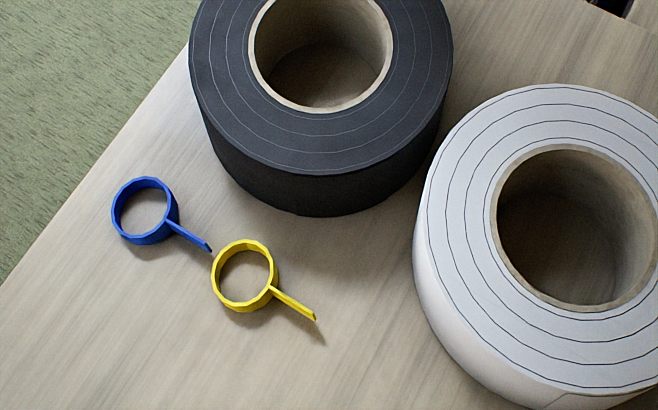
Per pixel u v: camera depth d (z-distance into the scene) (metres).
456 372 0.345
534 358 0.299
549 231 0.374
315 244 0.373
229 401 0.341
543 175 0.363
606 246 0.371
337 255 0.370
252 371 0.346
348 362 0.347
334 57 0.421
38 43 1.634
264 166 0.340
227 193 0.386
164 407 0.340
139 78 1.594
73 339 0.354
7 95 1.578
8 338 0.355
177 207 0.381
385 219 0.378
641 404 0.338
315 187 0.345
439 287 0.313
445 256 0.318
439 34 0.368
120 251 0.373
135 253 0.372
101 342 0.353
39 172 1.500
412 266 0.367
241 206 0.382
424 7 0.375
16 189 1.485
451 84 0.412
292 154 0.340
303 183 0.343
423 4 0.376
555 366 0.298
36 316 0.359
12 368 0.349
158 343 0.353
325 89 0.412
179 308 0.360
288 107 0.351
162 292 0.363
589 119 0.346
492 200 0.329
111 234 0.377
